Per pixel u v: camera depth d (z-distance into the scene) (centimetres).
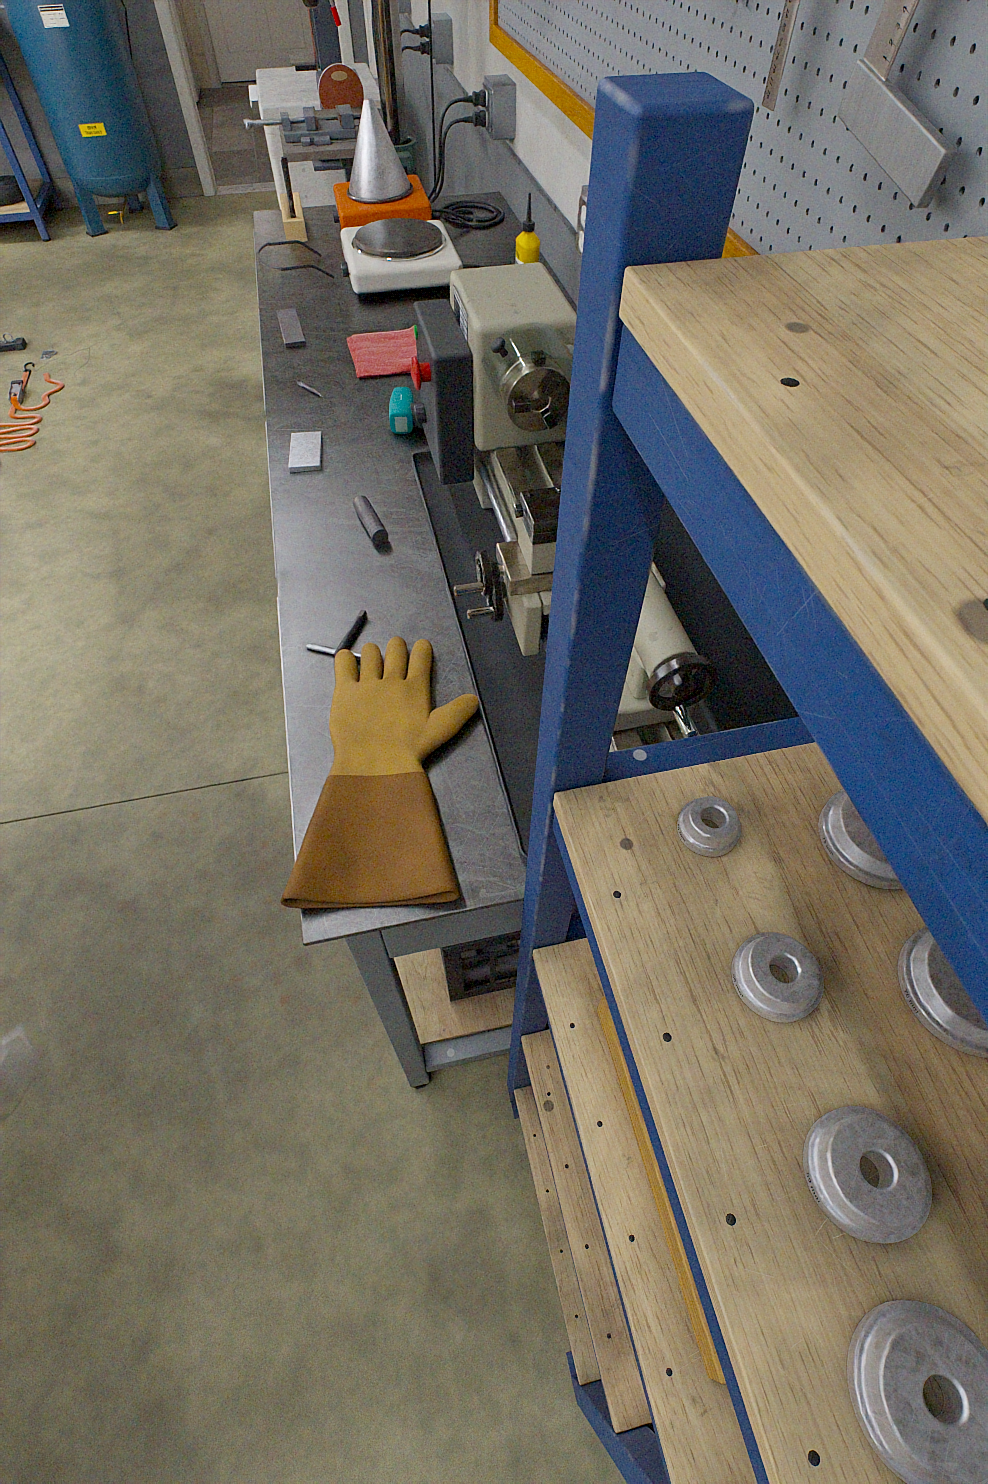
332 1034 150.2
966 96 54.3
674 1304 56.1
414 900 71.6
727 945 42.6
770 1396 30.6
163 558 240.5
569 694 40.9
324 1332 121.2
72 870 172.5
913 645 13.6
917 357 19.6
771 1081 38.1
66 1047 148.5
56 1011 152.9
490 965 127.1
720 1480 50.1
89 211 400.7
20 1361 118.7
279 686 207.0
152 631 220.2
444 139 173.7
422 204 169.5
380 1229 130.0
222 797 184.7
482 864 74.4
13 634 219.6
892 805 15.3
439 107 249.7
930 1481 28.2
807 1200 34.9
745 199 84.0
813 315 21.1
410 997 139.0
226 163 486.4
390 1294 124.3
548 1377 117.7
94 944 161.6
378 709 83.1
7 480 267.4
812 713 17.6
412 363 89.4
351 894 71.4
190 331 338.2
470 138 215.1
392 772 78.3
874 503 15.6
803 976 39.7
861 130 60.4
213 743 194.9
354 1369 118.4
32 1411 115.0
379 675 86.9
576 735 44.3
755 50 77.3
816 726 17.6
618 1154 62.2
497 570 75.9
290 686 88.7
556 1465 111.4
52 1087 144.0
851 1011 40.3
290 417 125.4
